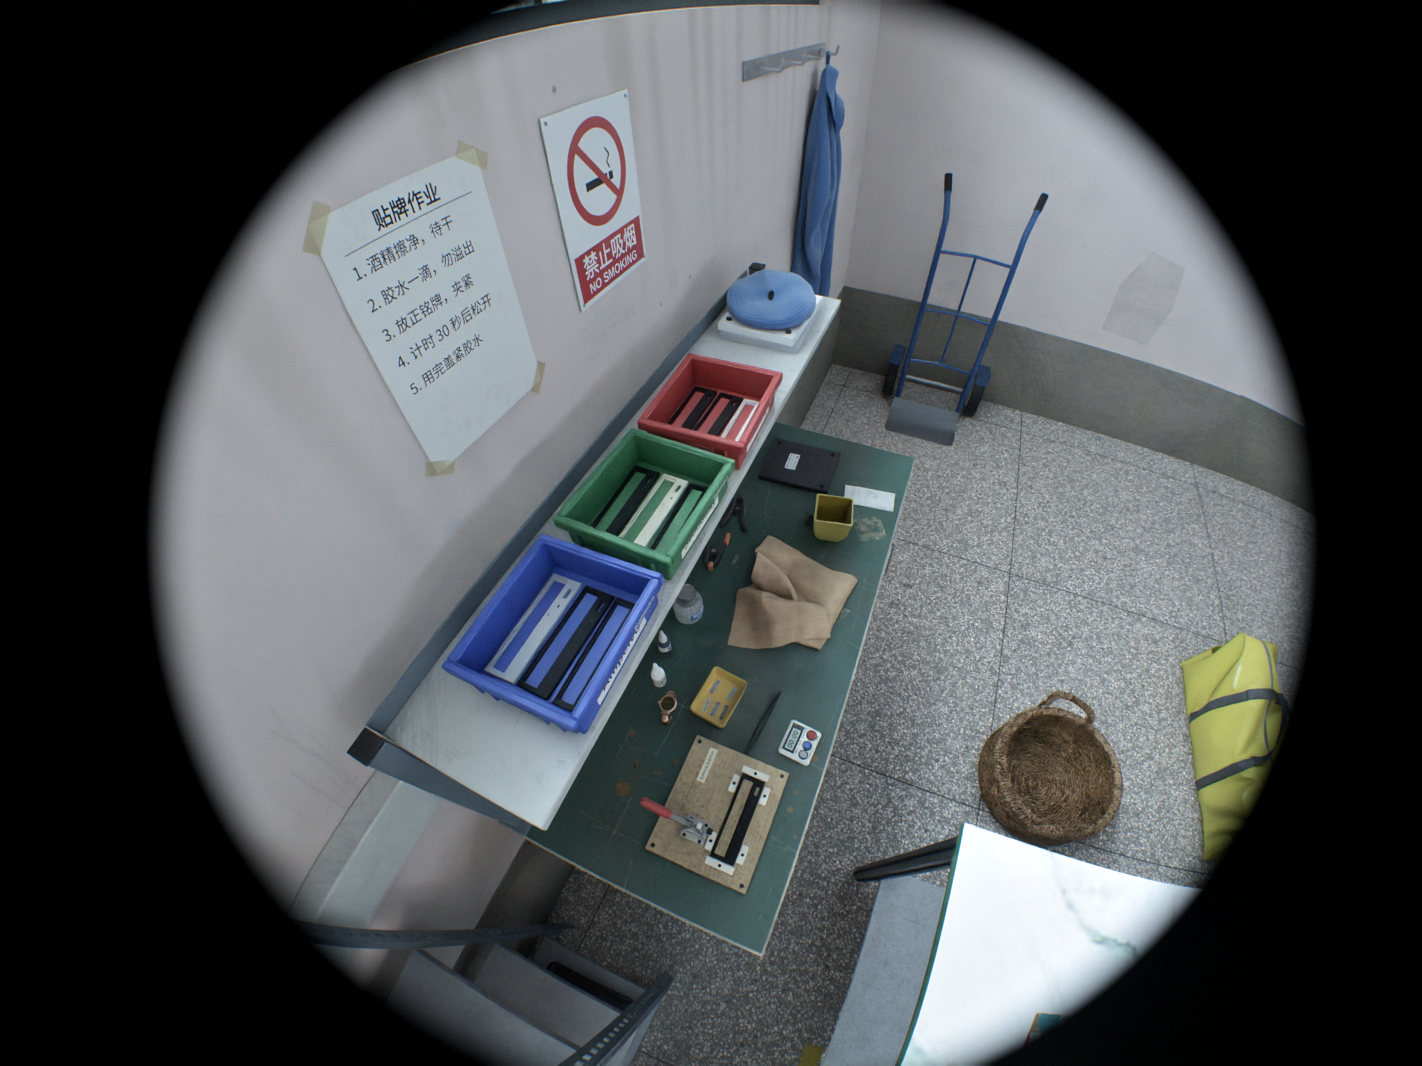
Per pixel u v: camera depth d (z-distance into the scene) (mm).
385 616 572
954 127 1897
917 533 2236
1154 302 2057
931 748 1676
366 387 464
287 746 480
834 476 1344
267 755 456
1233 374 2093
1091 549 2175
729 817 840
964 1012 587
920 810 1557
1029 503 2342
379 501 521
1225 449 2374
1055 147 1789
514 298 604
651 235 841
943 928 657
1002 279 2294
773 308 947
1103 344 2308
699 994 1263
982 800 1567
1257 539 2201
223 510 366
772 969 1301
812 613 1045
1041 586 2061
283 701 466
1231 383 2128
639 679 1006
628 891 783
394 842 618
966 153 1956
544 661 579
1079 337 2336
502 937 980
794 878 1448
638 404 856
